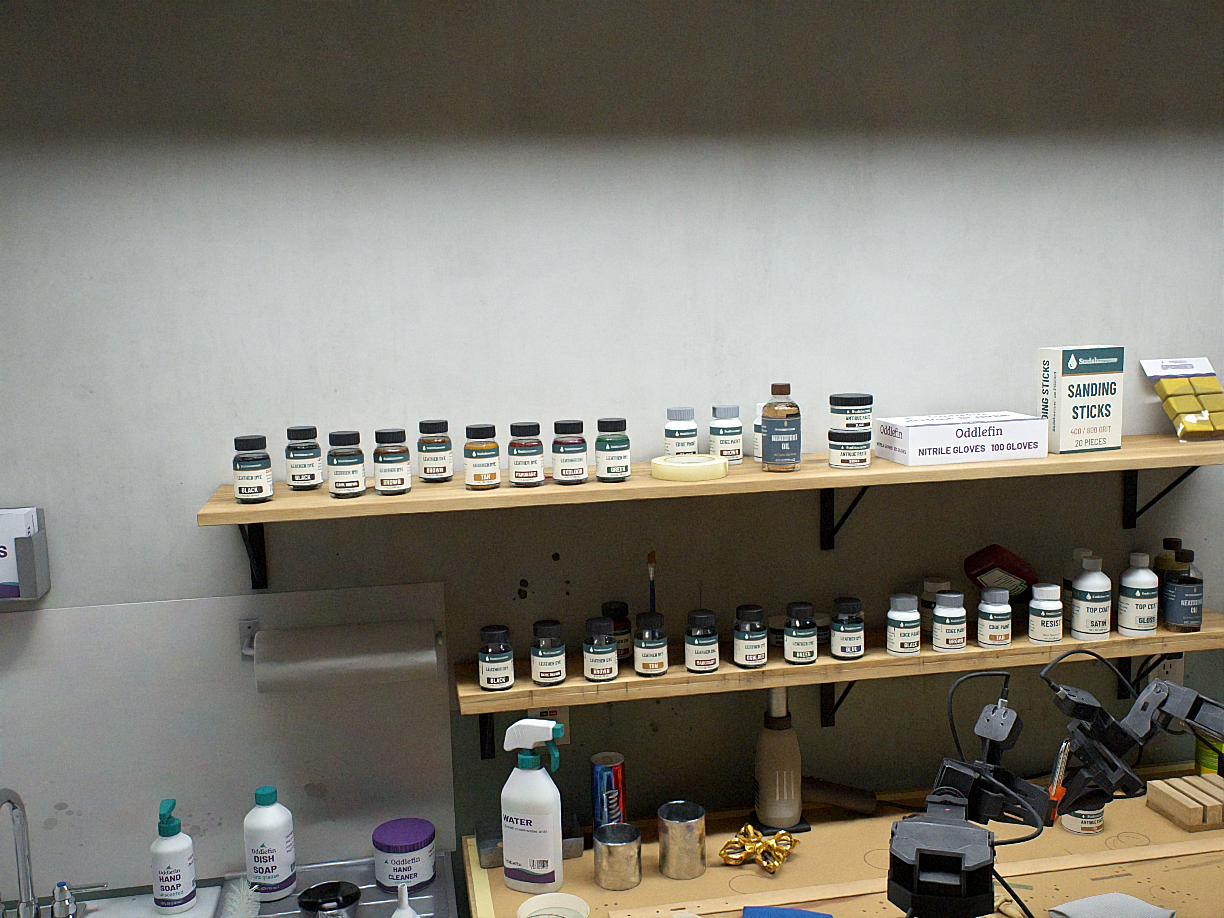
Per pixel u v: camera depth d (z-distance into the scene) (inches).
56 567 74.45
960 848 47.02
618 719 82.16
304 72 73.03
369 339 75.84
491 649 79.95
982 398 83.60
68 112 71.08
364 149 74.24
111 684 75.86
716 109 77.67
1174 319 85.31
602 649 74.22
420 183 75.09
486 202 75.94
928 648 79.81
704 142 77.82
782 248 79.68
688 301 79.06
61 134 71.18
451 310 76.48
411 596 78.41
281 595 76.95
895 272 81.26
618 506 80.13
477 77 74.82
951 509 84.33
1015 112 81.19
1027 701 87.41
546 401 78.33
